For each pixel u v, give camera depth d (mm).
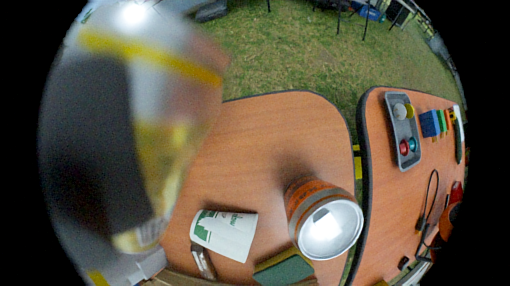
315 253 77
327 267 166
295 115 208
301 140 203
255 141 214
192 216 220
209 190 219
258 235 198
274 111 214
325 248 76
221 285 187
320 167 194
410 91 160
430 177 121
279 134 209
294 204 107
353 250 727
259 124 216
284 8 1066
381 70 821
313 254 77
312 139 200
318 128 200
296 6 1047
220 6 1020
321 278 163
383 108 178
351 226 74
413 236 113
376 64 835
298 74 962
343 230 75
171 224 226
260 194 205
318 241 78
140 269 130
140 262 140
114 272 67
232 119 224
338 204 79
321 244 77
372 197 170
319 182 119
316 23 981
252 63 1035
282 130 209
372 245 152
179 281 179
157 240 51
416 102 154
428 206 111
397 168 162
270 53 1019
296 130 205
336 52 922
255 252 195
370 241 155
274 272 155
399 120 166
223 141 223
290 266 153
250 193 207
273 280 153
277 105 214
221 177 217
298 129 205
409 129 158
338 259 164
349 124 861
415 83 694
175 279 182
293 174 200
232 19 1153
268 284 153
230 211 209
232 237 168
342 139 191
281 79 980
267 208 201
